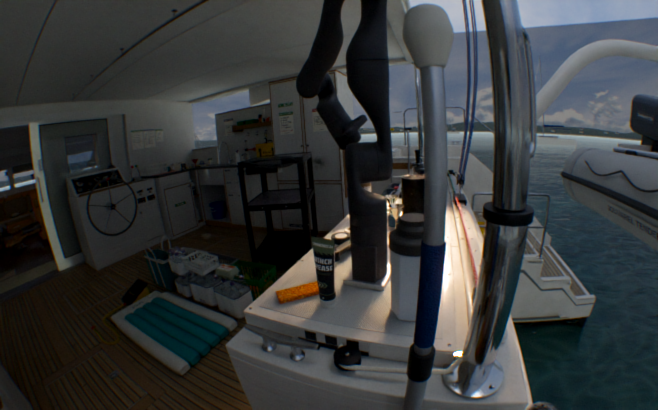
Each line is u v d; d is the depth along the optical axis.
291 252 2.391
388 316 0.512
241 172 2.156
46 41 0.890
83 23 0.939
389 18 1.666
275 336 0.468
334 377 0.411
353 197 0.587
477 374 0.335
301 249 2.447
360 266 0.626
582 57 0.853
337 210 3.057
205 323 1.526
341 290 0.626
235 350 0.481
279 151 3.156
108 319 1.522
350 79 0.519
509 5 0.224
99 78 1.903
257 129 3.818
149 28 1.335
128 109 3.157
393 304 0.519
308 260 0.799
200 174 3.755
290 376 0.436
